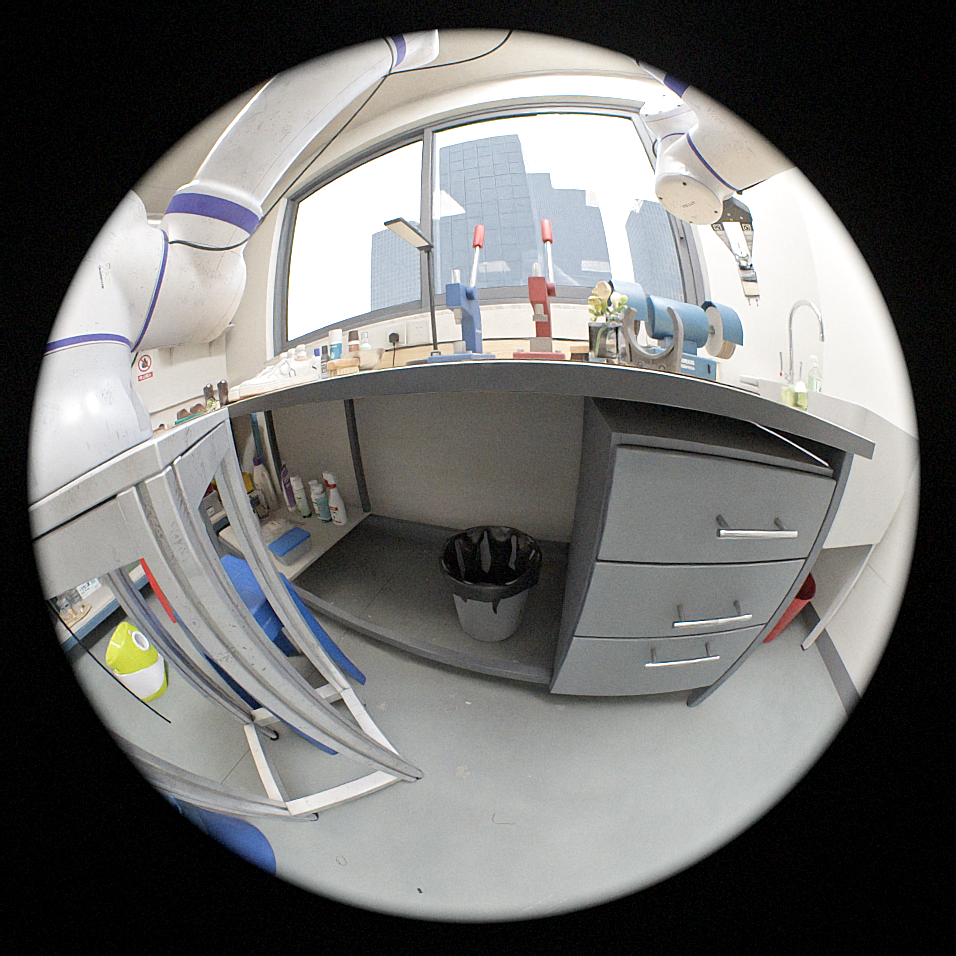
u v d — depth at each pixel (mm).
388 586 1061
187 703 287
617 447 277
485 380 257
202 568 90
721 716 313
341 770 335
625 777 282
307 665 654
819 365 375
